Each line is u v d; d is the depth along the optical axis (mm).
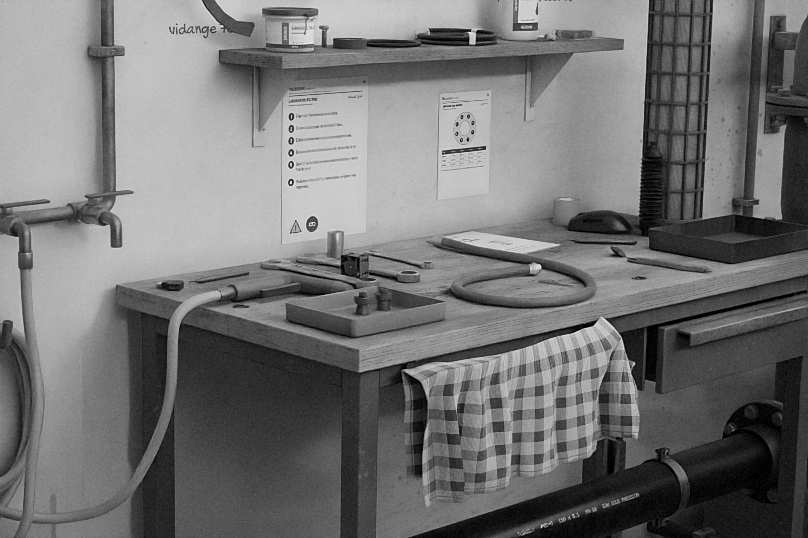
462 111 3537
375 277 3083
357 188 3369
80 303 2967
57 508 2997
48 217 2860
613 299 2962
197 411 3178
